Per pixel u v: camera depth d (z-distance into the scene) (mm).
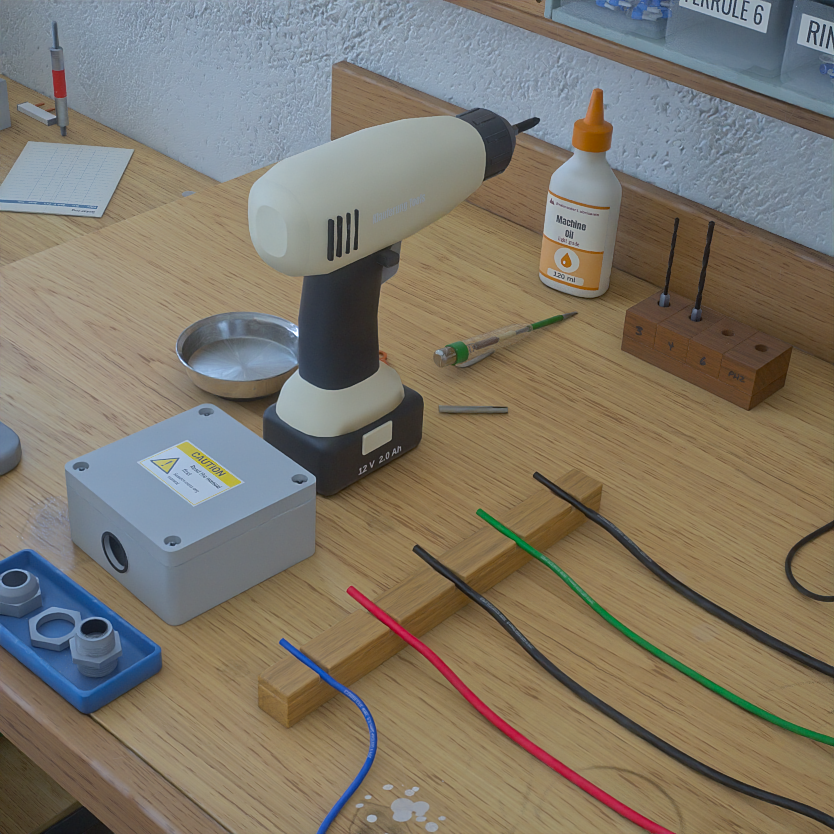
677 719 778
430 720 769
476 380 1030
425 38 1236
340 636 784
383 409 916
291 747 750
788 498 937
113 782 728
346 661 774
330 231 811
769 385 1022
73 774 755
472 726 767
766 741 768
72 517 859
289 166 820
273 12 1348
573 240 1104
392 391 919
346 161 826
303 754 747
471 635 822
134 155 1526
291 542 852
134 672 772
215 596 828
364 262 859
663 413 1008
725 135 1077
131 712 764
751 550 894
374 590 849
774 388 1030
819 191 1043
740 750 762
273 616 827
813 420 1009
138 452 859
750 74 846
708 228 1009
